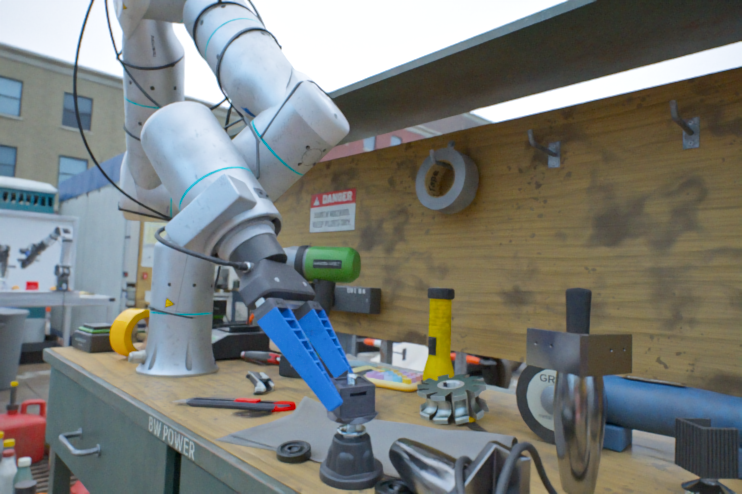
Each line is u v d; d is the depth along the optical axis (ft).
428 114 3.727
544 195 3.081
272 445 1.962
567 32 2.325
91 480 3.017
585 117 2.929
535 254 3.097
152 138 1.946
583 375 1.582
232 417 2.347
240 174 1.894
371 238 4.179
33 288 11.908
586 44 2.475
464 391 2.388
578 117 2.960
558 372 1.678
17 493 5.459
